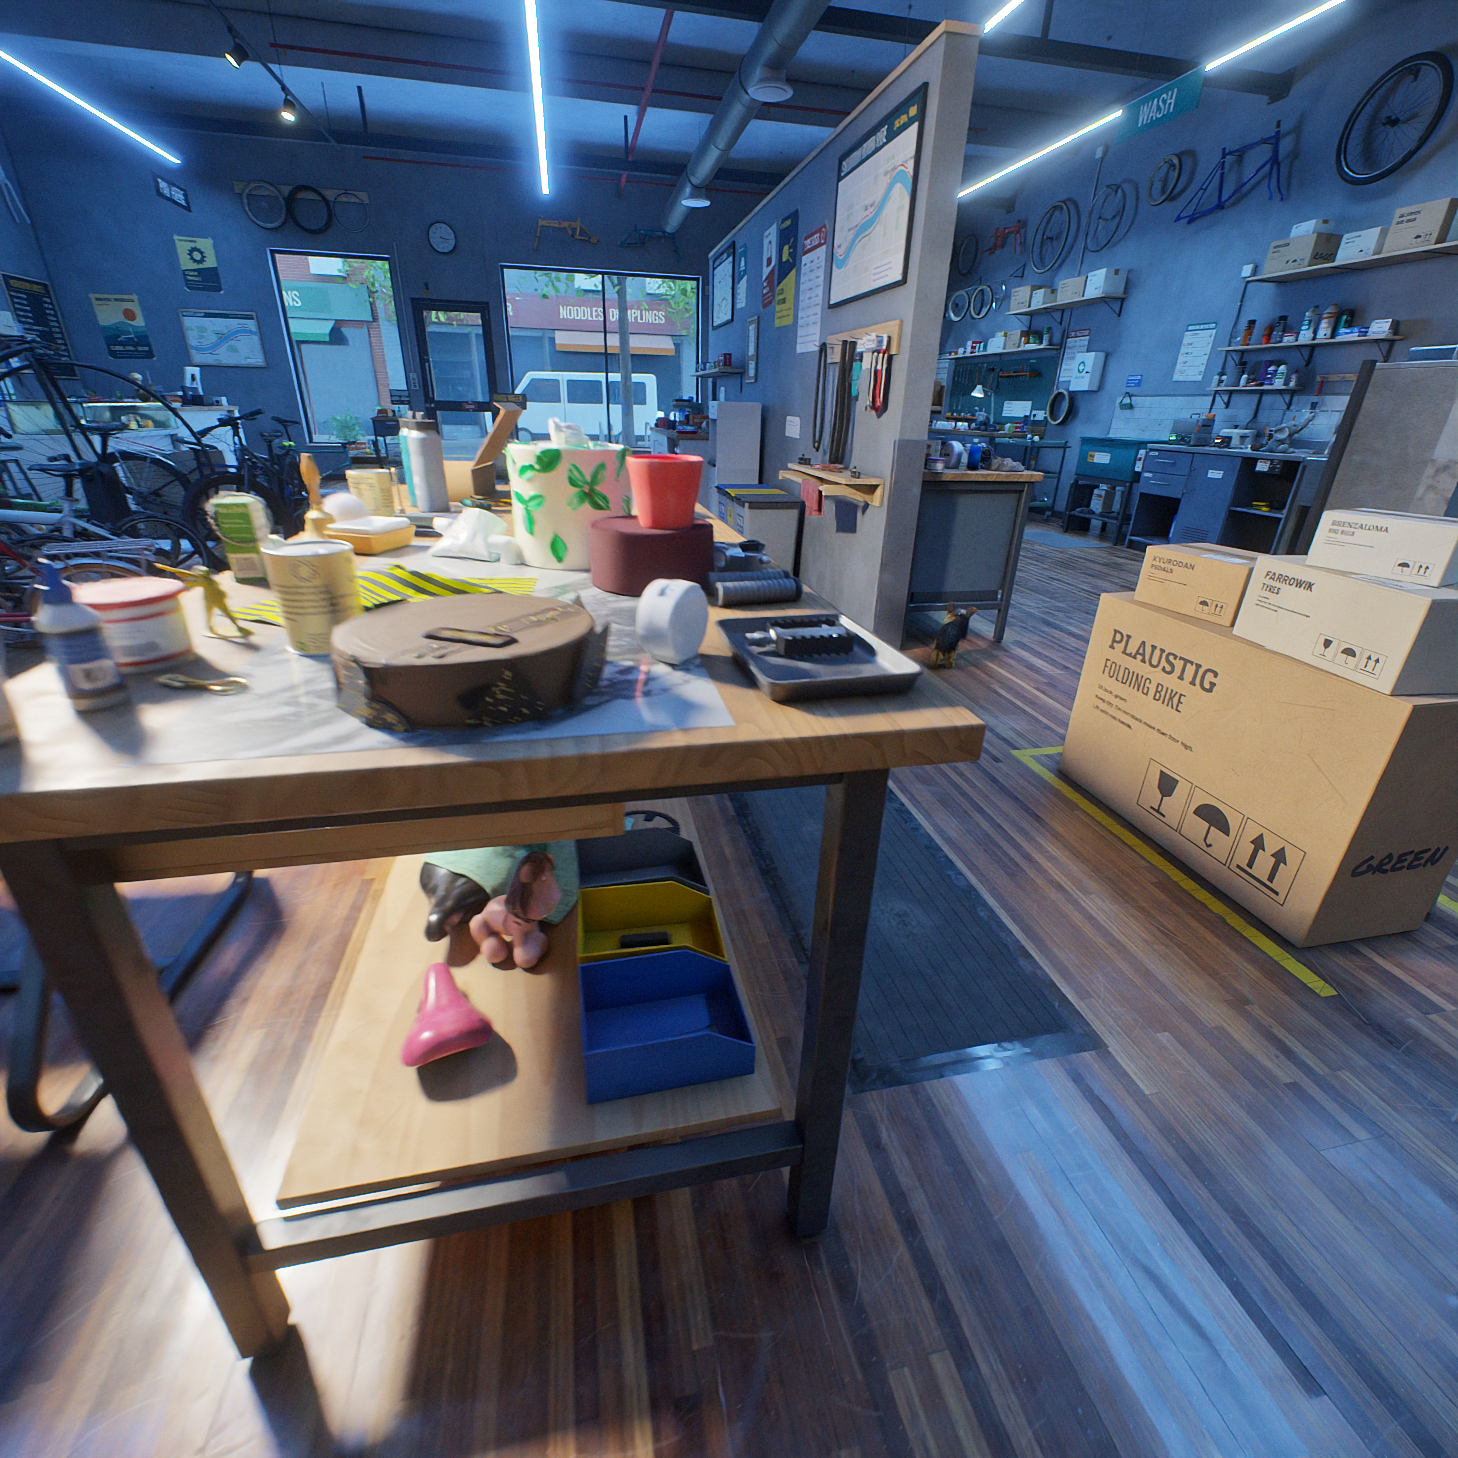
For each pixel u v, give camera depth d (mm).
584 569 1184
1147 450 6208
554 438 1155
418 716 594
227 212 8523
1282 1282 1001
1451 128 4438
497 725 611
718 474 5159
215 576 4616
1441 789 1503
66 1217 1037
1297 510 4949
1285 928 1662
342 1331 920
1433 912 1770
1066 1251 1031
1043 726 2758
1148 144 6676
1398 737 1407
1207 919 1722
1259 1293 988
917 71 2747
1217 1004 1473
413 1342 911
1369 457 3203
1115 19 5599
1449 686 1424
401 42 6111
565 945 1254
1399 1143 1199
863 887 774
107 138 8043
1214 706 1810
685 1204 1077
